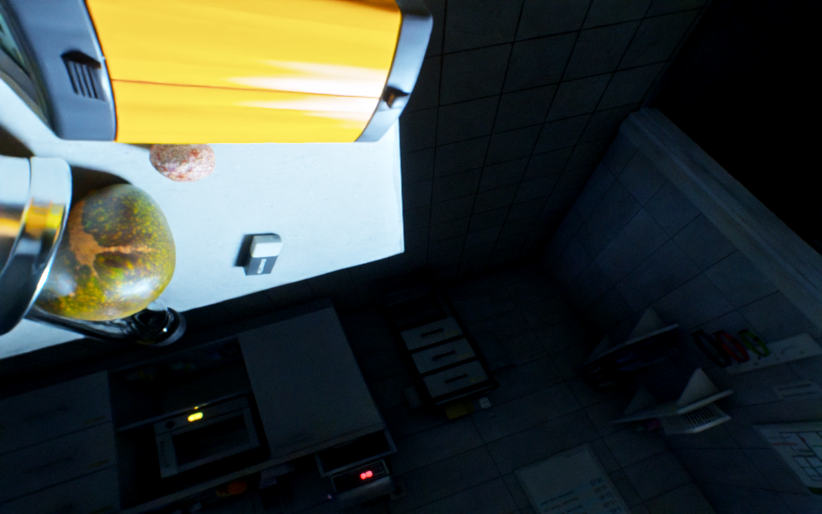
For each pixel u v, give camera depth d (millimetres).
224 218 339
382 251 483
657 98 1730
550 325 2855
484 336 2392
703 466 2253
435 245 2325
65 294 232
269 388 2144
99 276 236
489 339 2382
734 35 1528
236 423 2368
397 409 2550
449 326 2352
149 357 2275
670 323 2048
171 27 70
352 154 320
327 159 316
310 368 2203
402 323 2835
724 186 1555
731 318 1701
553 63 1360
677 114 1897
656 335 2048
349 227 413
